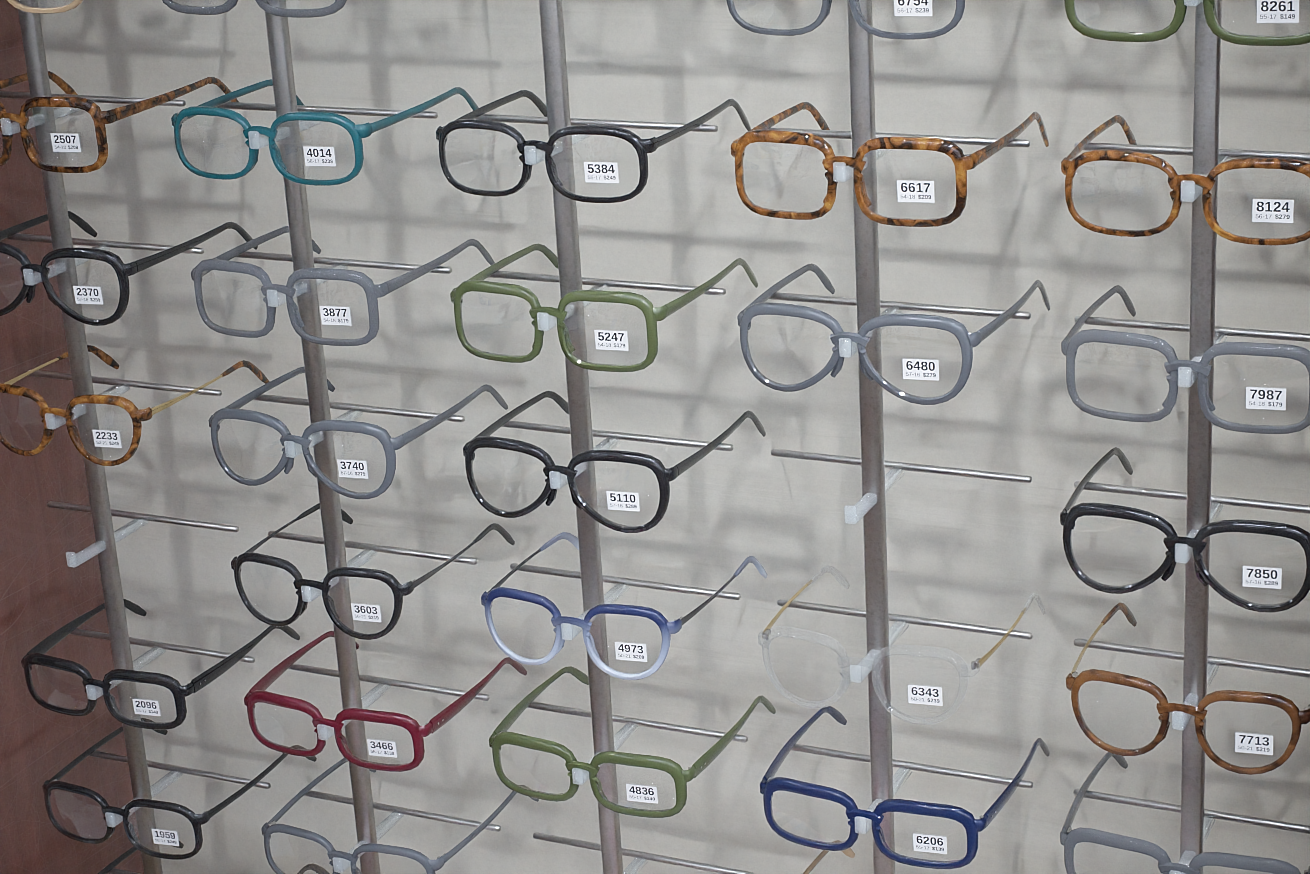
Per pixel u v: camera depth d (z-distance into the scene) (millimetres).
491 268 1527
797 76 1502
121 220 1765
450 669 1774
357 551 1774
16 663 1785
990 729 1598
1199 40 1254
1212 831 1554
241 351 1758
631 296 1421
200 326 1767
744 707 1675
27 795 1811
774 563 1626
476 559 1622
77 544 1835
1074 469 1511
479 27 1586
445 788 1814
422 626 1772
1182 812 1408
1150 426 1480
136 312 1788
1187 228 1429
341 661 1640
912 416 1546
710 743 1698
